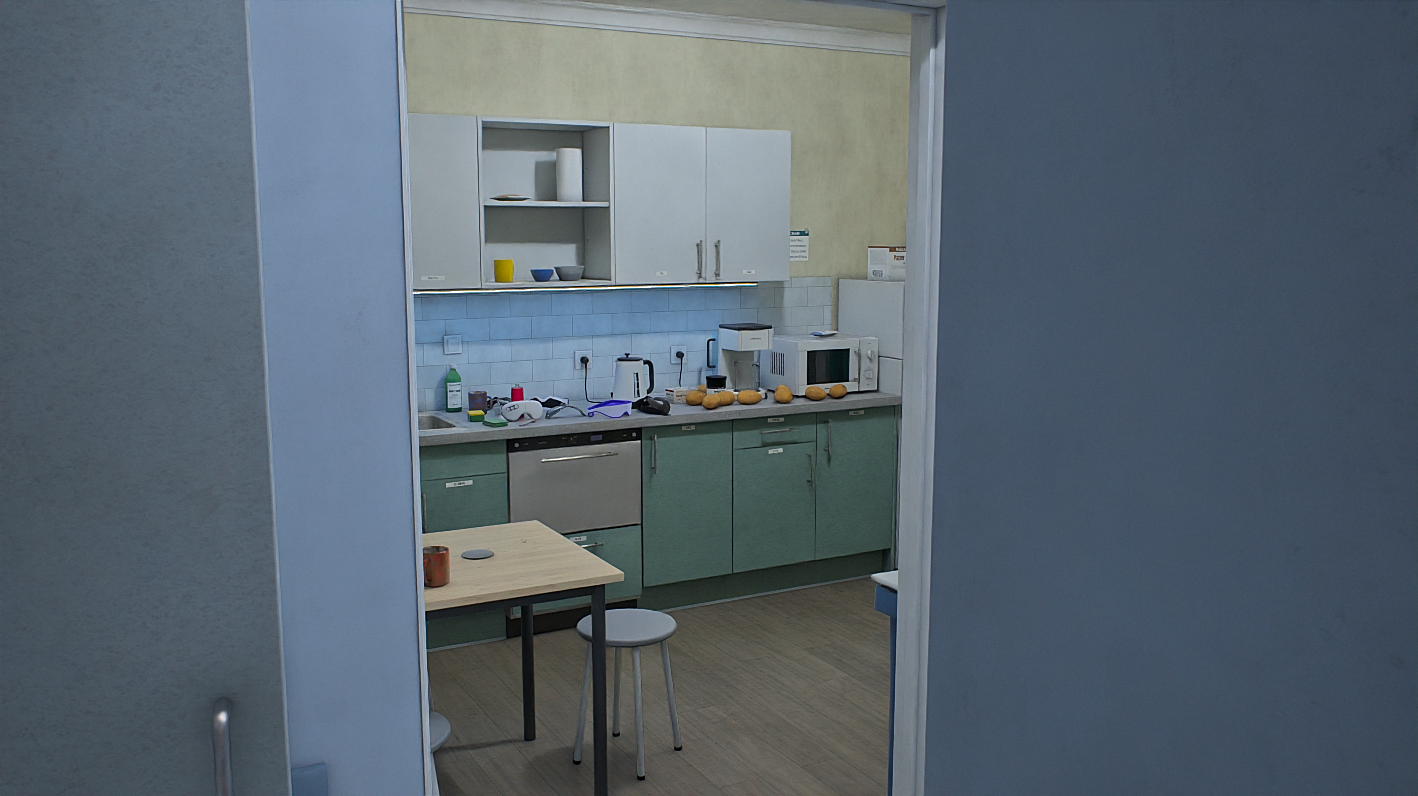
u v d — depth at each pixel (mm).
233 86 1280
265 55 1514
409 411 1663
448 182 4778
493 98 5157
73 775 1331
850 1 2019
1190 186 434
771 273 5564
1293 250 400
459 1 5005
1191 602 447
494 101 5160
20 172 1233
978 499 549
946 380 563
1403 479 372
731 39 5668
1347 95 379
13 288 1246
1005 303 524
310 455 1605
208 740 1368
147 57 1252
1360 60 374
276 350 1567
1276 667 417
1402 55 362
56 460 1281
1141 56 450
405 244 1632
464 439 4647
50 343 1263
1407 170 364
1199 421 438
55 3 1220
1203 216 430
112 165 1257
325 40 1546
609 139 5090
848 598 5498
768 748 3902
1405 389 369
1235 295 421
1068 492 499
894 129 6200
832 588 5653
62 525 1292
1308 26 389
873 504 5715
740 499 5346
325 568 1635
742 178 5425
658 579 5194
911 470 2245
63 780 1328
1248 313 417
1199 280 434
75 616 1308
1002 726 545
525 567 3383
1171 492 452
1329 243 388
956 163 546
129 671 1333
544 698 4320
